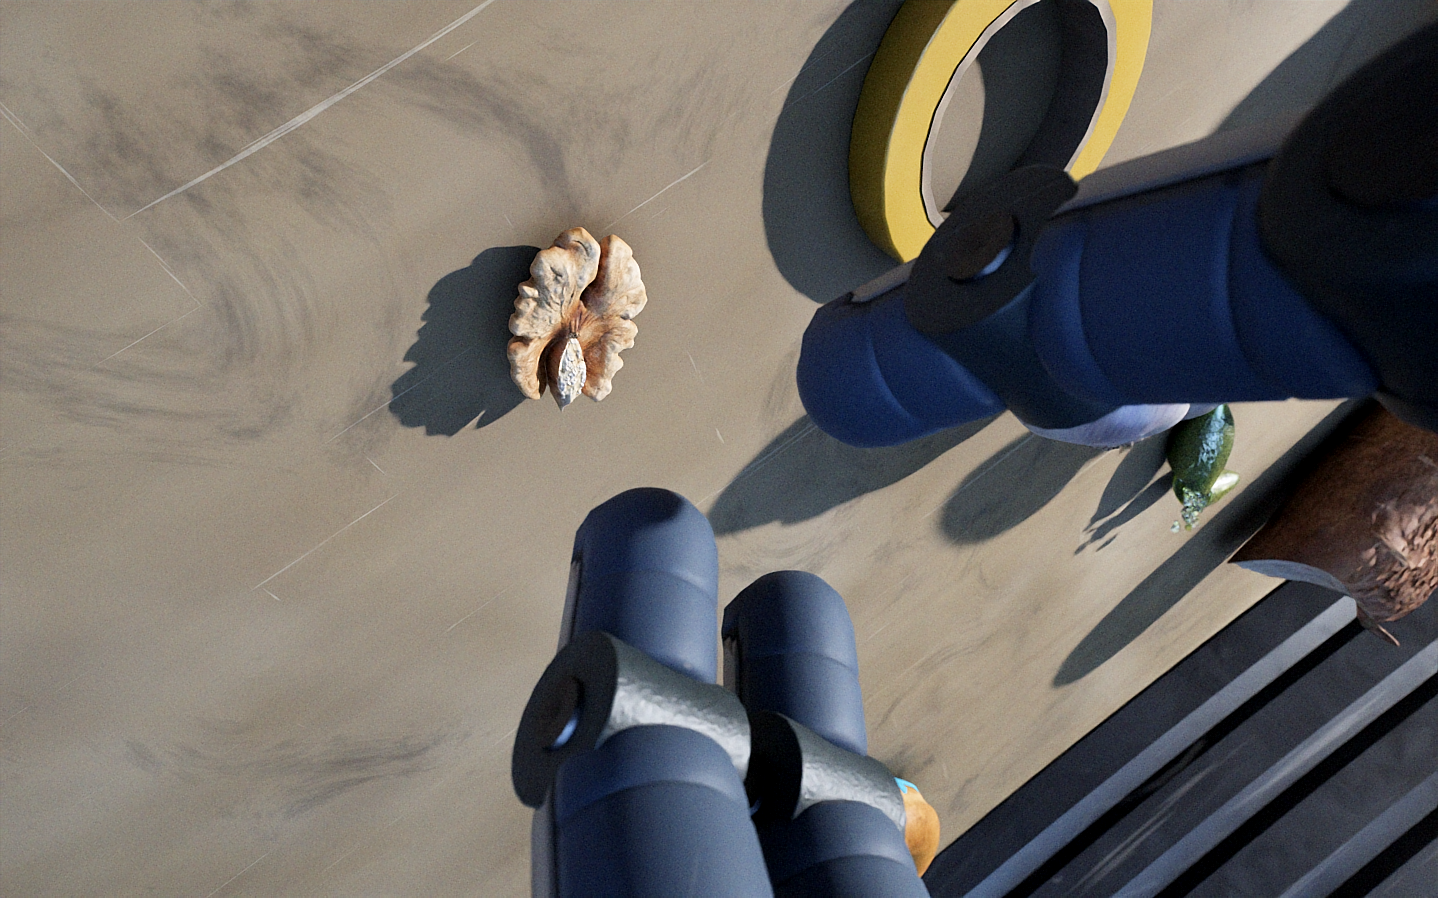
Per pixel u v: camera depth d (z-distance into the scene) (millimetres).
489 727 238
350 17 122
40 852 183
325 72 124
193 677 175
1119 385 61
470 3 129
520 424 179
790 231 187
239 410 147
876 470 264
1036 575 386
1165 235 54
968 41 166
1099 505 375
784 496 246
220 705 183
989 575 359
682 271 178
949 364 71
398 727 217
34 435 134
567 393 164
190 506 153
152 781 186
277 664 185
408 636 200
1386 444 450
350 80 126
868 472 262
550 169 150
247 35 118
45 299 124
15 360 127
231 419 147
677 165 162
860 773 76
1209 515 460
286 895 235
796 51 162
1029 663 457
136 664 167
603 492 205
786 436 230
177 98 118
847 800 71
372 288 146
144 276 128
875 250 205
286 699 192
